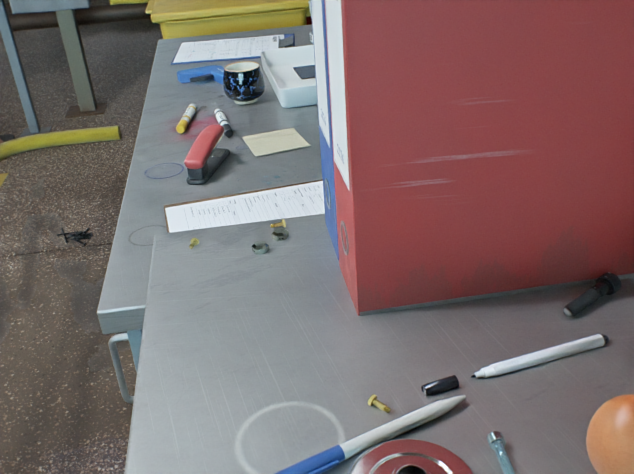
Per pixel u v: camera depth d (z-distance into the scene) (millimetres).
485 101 467
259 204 1048
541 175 501
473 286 541
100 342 2268
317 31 551
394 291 532
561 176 504
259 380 481
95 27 6551
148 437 442
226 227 681
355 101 454
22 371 2168
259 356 504
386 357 493
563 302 536
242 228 677
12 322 2405
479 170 492
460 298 544
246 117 1403
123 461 1816
